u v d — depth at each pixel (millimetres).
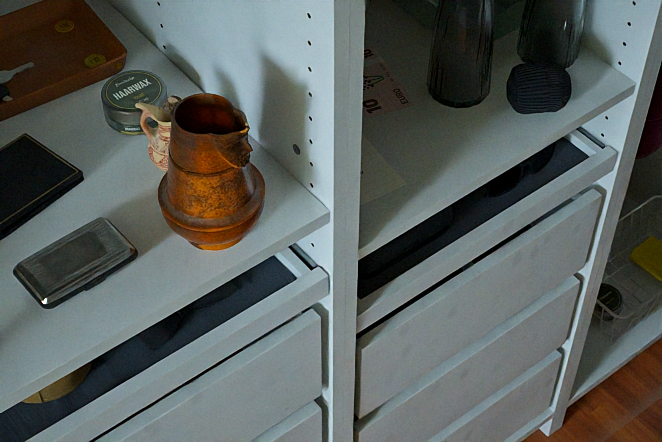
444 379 1680
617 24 1479
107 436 1238
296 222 1212
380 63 1523
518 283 1642
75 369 1109
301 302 1298
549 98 1433
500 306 1650
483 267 1552
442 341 1597
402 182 1379
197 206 1122
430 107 1468
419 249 1492
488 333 1718
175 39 1347
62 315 1130
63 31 1412
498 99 1478
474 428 1875
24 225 1208
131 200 1233
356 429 1608
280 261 1336
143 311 1134
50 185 1225
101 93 1292
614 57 1512
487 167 1397
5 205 1202
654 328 2193
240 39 1207
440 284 1641
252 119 1277
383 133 1436
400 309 1611
